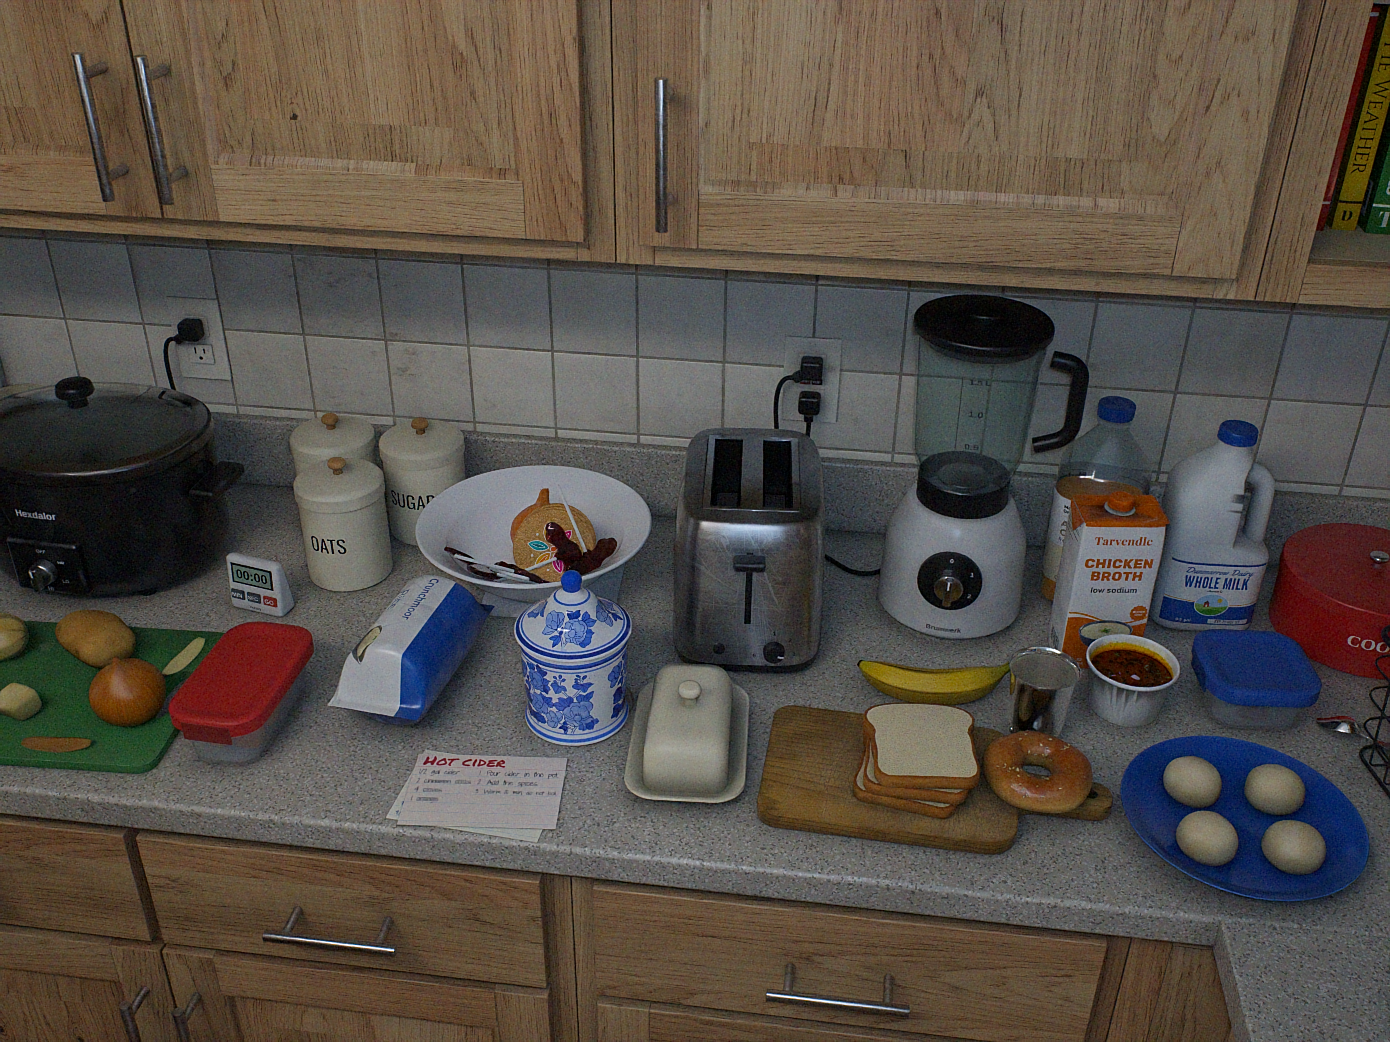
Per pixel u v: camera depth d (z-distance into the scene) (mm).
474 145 1265
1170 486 1544
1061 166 1201
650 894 1311
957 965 1302
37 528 1551
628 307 1674
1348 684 1503
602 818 1309
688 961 1351
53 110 1303
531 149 1255
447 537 1624
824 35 1170
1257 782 1312
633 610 1611
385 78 1241
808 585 1450
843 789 1321
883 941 1300
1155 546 1439
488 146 1264
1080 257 1236
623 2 1196
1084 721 1443
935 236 1245
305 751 1388
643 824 1302
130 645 1481
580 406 1753
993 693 1482
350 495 1576
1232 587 1547
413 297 1706
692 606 1467
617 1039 1426
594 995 1426
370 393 1785
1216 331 1588
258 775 1356
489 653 1535
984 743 1383
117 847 1380
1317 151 1181
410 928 1382
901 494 1730
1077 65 1154
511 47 1212
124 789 1336
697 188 1252
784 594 1447
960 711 1365
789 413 1711
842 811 1295
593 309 1681
